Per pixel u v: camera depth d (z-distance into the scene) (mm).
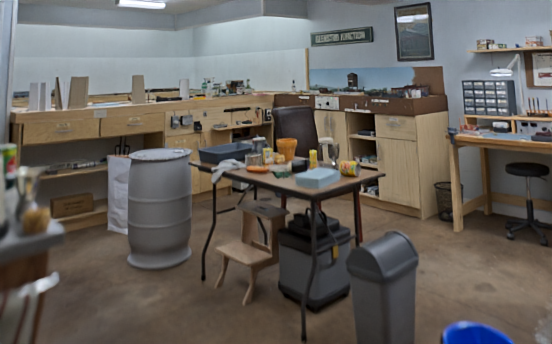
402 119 4142
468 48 4367
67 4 5937
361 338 2086
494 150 4096
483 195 3973
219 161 2916
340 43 5565
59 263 3143
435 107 4301
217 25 7734
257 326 2311
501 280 2733
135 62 7488
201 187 4647
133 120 4255
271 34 6620
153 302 2576
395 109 4188
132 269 3027
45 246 1198
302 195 2221
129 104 4463
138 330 2303
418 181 3967
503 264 2953
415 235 3560
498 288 2636
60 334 2334
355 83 5194
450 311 2403
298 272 2521
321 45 5806
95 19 6356
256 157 2770
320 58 5826
